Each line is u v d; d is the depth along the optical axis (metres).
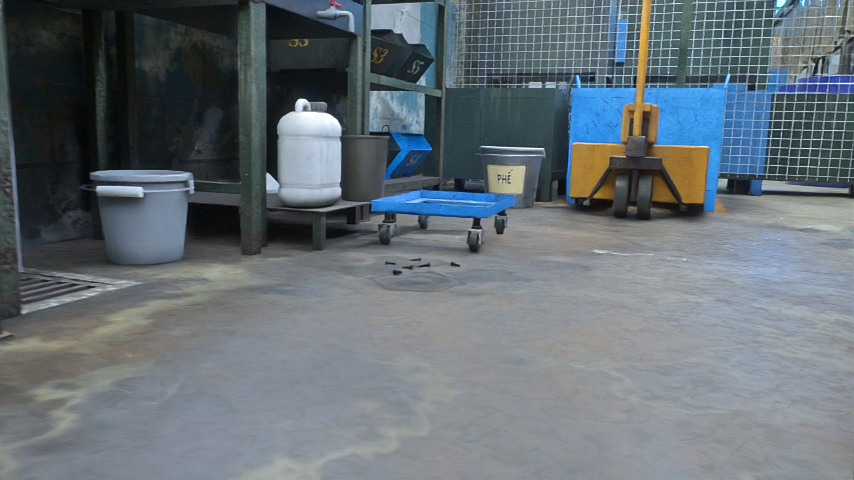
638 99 2.499
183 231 1.515
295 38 2.226
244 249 1.611
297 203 1.709
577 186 2.846
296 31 2.078
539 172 3.271
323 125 1.703
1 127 0.976
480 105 3.330
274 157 2.529
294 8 1.766
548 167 3.253
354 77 2.156
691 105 2.990
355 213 2.222
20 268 1.216
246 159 1.574
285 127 1.685
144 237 1.432
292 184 1.703
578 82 3.467
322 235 1.698
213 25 2.008
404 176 3.051
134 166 1.835
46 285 1.258
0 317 0.916
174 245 1.485
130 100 1.802
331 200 1.783
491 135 3.331
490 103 3.311
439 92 2.984
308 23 1.925
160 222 1.442
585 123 3.163
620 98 3.092
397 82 2.523
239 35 1.535
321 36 2.166
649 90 3.041
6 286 1.004
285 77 2.551
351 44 2.145
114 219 1.420
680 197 2.704
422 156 2.971
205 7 1.726
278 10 1.739
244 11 1.522
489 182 2.968
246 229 1.601
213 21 1.937
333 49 2.373
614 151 2.774
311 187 1.702
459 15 4.631
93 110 1.718
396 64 2.704
